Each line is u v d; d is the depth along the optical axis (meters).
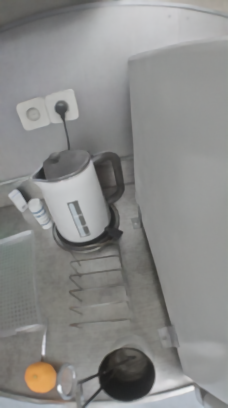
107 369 0.134
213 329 0.109
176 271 0.201
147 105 0.200
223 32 0.273
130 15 0.251
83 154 0.334
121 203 0.532
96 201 0.364
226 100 0.067
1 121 0.383
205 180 0.107
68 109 0.395
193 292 0.150
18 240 0.462
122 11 0.242
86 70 0.338
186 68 0.091
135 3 0.228
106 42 0.294
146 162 0.275
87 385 0.205
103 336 0.274
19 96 0.349
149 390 0.107
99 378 0.120
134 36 0.289
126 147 0.515
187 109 0.108
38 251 0.430
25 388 0.191
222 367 0.088
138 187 0.407
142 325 0.284
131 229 0.457
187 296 0.168
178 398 0.589
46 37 0.262
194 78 0.087
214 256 0.107
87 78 0.353
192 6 0.229
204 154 0.102
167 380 0.202
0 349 0.244
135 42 0.300
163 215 0.229
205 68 0.073
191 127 0.110
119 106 0.419
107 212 0.422
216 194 0.097
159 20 0.261
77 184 0.309
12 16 0.191
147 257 0.393
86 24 0.257
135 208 0.511
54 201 0.325
